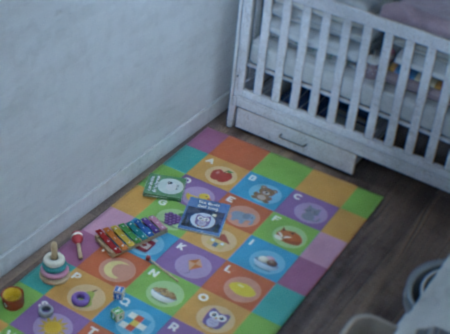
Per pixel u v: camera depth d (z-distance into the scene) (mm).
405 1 3721
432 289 2237
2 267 3659
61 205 3852
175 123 4373
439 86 3771
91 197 3995
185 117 4431
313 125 4236
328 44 4094
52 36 3349
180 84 4263
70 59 3494
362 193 4108
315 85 4138
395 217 3970
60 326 3439
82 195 3954
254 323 3436
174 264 3724
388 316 3458
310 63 4141
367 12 3785
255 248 3800
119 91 3862
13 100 3316
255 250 3789
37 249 3813
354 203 4047
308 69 4153
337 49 4064
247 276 3657
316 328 3416
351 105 4052
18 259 3729
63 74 3497
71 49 3474
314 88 4149
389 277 3644
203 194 4115
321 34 3989
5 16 3098
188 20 4090
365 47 3865
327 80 4109
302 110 4294
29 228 3728
